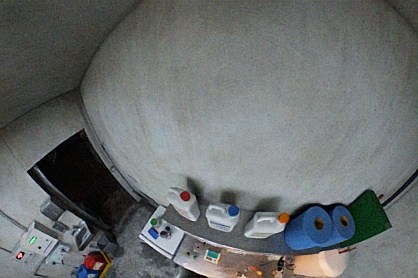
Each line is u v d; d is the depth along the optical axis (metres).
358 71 0.072
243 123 0.275
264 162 0.318
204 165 0.424
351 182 0.203
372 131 0.099
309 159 0.251
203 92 0.264
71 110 0.607
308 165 0.261
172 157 0.476
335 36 0.066
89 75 0.407
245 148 0.315
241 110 0.258
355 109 0.118
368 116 0.097
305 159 0.256
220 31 0.163
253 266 0.588
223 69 0.215
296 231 0.287
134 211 1.772
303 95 0.179
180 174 0.539
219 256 0.704
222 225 0.365
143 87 0.315
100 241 0.771
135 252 1.018
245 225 0.437
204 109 0.291
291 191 0.346
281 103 0.211
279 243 0.333
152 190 1.041
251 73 0.200
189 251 0.770
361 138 0.132
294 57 0.144
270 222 0.297
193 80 0.253
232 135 0.306
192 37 0.186
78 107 0.702
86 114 0.849
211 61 0.212
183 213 0.452
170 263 1.009
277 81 0.189
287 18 0.097
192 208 0.402
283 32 0.121
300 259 0.502
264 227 0.286
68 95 0.511
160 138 0.432
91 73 0.385
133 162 0.778
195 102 0.288
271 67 0.177
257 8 0.106
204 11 0.137
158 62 0.247
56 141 0.439
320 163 0.239
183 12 0.145
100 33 0.161
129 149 0.660
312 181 0.284
